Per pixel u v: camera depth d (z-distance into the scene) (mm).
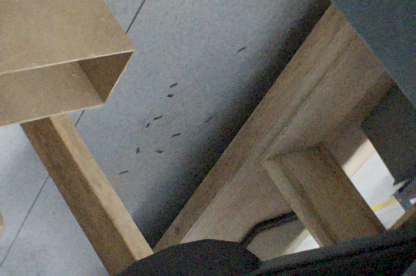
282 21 2780
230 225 3473
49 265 3291
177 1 2378
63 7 1561
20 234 2961
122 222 1596
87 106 1642
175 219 3319
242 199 3316
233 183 3139
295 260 101
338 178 3180
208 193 3167
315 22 2906
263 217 3613
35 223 2957
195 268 109
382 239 98
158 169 3145
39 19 1519
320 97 2902
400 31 389
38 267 3252
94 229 1633
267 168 3062
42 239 3083
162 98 2756
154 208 3400
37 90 1614
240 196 3279
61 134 1659
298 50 2763
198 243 113
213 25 2577
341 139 3387
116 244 1594
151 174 3146
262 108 2913
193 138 3100
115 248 1598
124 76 2534
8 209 2778
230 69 2846
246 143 2992
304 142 3143
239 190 3225
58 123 1671
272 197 3480
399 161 3260
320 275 96
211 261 108
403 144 3236
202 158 3274
